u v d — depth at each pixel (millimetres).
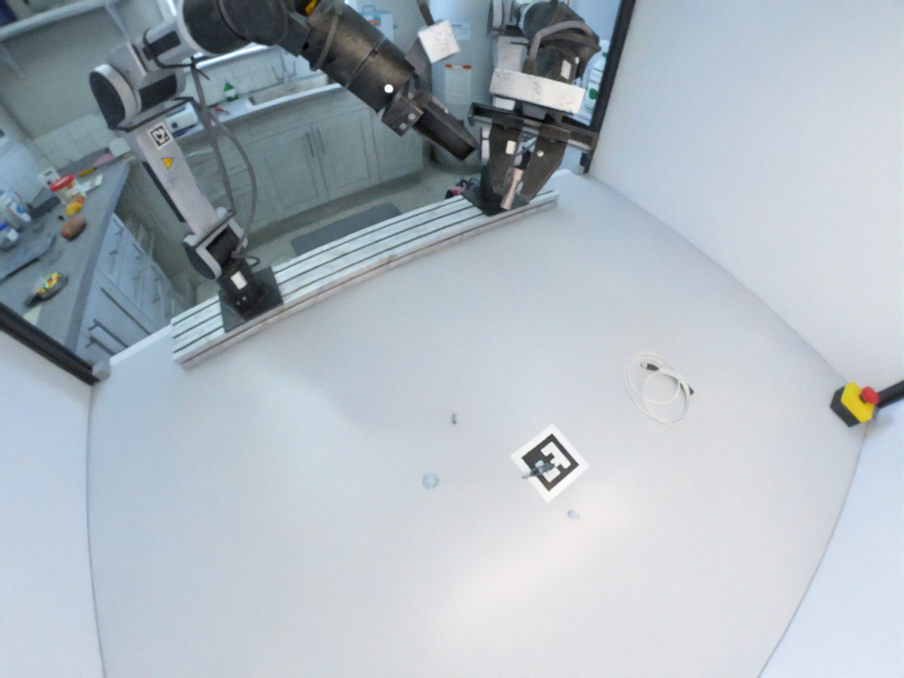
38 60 900
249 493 424
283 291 604
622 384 543
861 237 425
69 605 262
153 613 306
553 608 349
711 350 586
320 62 201
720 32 464
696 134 635
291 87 1740
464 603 356
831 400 509
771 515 394
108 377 522
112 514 375
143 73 216
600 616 339
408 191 2470
